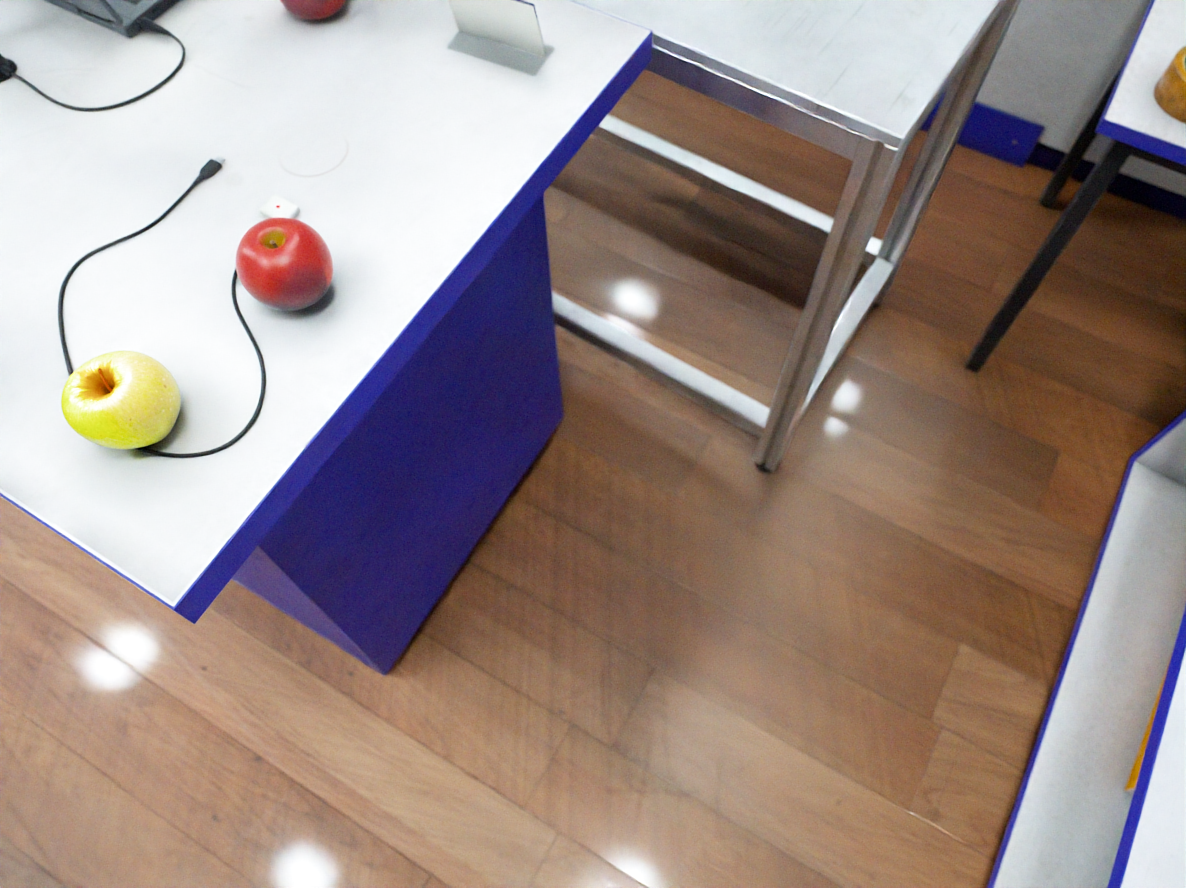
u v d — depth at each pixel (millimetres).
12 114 832
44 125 824
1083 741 1231
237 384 686
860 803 1278
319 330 709
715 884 1230
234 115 827
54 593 1441
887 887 1226
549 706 1348
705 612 1415
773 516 1494
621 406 1598
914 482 1521
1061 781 1207
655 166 1878
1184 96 1068
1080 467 1531
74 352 702
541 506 1506
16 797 1292
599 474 1534
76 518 633
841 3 943
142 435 620
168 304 723
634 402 1602
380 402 916
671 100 1973
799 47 910
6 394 684
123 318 717
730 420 1462
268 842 1261
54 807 1285
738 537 1476
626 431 1574
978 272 1735
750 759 1309
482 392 1149
